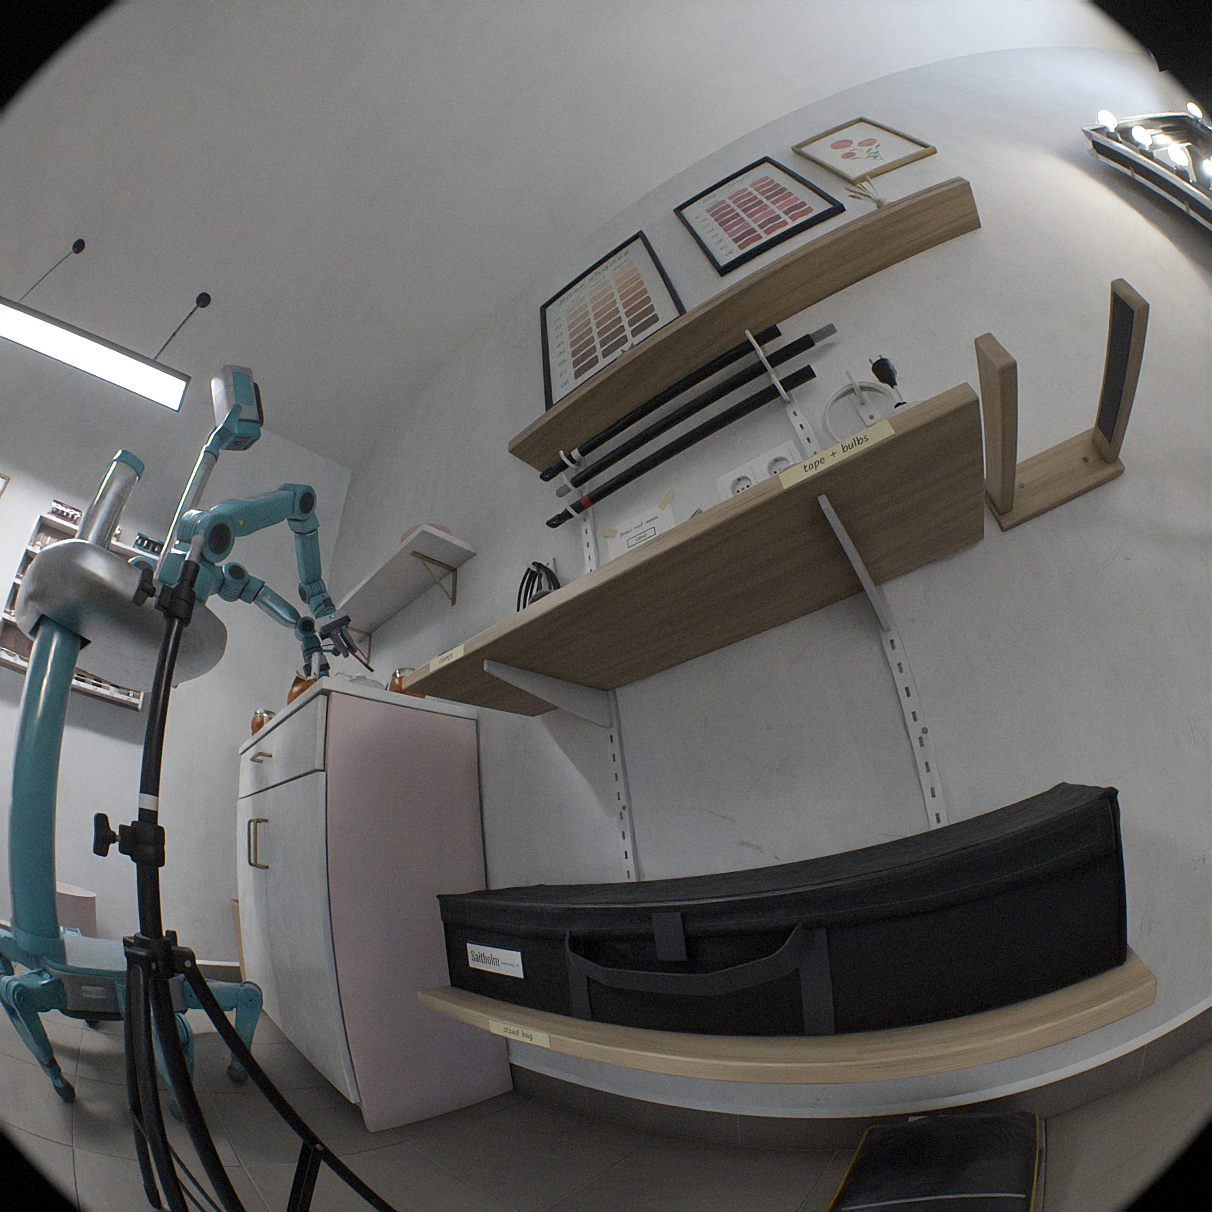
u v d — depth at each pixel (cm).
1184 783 24.9
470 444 148.7
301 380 184.1
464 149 109.9
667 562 48.4
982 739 45.9
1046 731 40.5
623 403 99.2
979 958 22.6
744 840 62.2
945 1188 12.7
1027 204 46.3
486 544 124.0
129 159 54.6
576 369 120.3
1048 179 41.3
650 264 114.9
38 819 38.1
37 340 65.5
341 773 76.1
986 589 49.7
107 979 35.2
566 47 78.2
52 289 77.8
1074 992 15.5
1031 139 41.7
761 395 74.3
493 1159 42.2
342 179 107.8
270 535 192.9
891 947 27.5
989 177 51.9
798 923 32.2
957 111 56.1
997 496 46.1
